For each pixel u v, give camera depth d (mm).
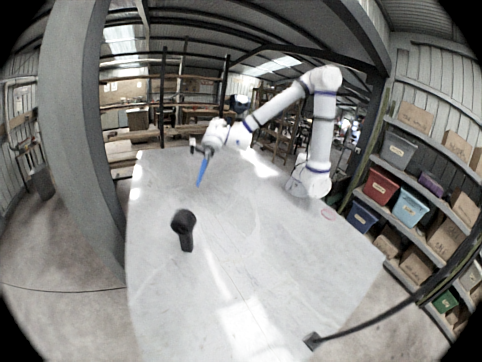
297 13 1109
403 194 1099
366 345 557
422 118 798
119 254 555
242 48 3710
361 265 619
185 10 1447
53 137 200
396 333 519
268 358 287
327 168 804
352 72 2548
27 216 772
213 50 3859
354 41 1159
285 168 3344
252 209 930
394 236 1377
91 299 647
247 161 1533
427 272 731
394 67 1063
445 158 772
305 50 2309
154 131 1968
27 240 563
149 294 415
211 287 500
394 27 724
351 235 817
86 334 376
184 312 396
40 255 597
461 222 409
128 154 2880
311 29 1463
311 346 307
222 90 1942
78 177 321
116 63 2380
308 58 3593
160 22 1911
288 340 343
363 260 647
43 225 881
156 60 2904
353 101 7939
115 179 1788
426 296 595
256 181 1223
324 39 1644
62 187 267
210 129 728
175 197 911
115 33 1758
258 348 319
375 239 1511
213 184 1098
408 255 1046
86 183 376
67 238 969
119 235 634
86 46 221
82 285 696
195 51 3829
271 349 316
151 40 2643
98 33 258
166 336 305
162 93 1583
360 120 10002
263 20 1709
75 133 298
